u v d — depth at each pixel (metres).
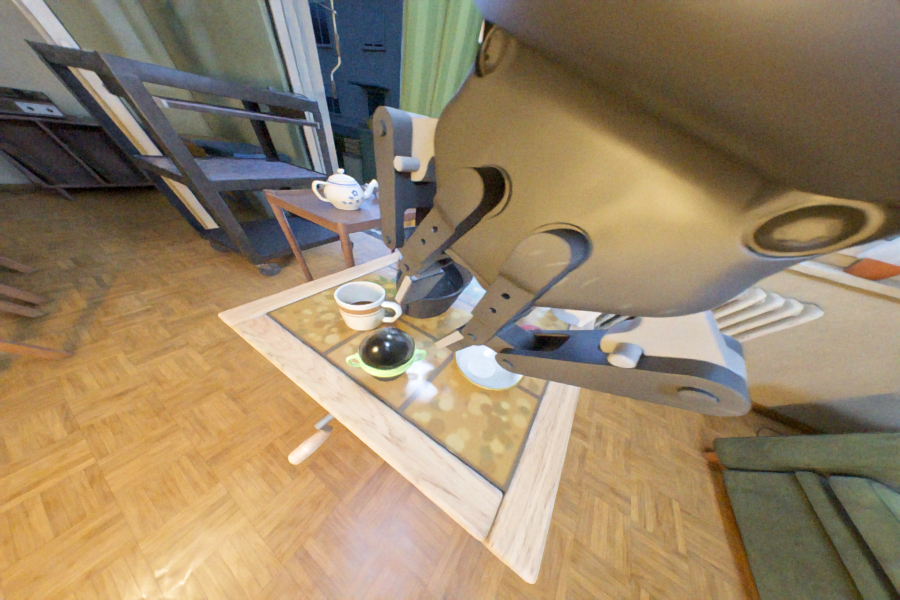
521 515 0.228
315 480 0.637
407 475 0.241
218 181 0.889
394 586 0.512
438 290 0.520
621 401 1.021
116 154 1.891
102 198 1.808
